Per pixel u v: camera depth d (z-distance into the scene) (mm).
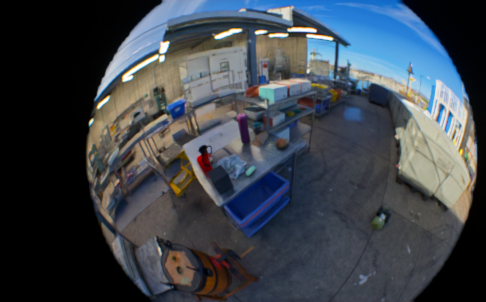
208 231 1273
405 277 443
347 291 676
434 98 2473
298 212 1542
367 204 1535
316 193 1751
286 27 2062
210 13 787
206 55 3015
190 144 1221
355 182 1858
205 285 358
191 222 1322
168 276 268
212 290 389
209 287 377
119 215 779
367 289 606
